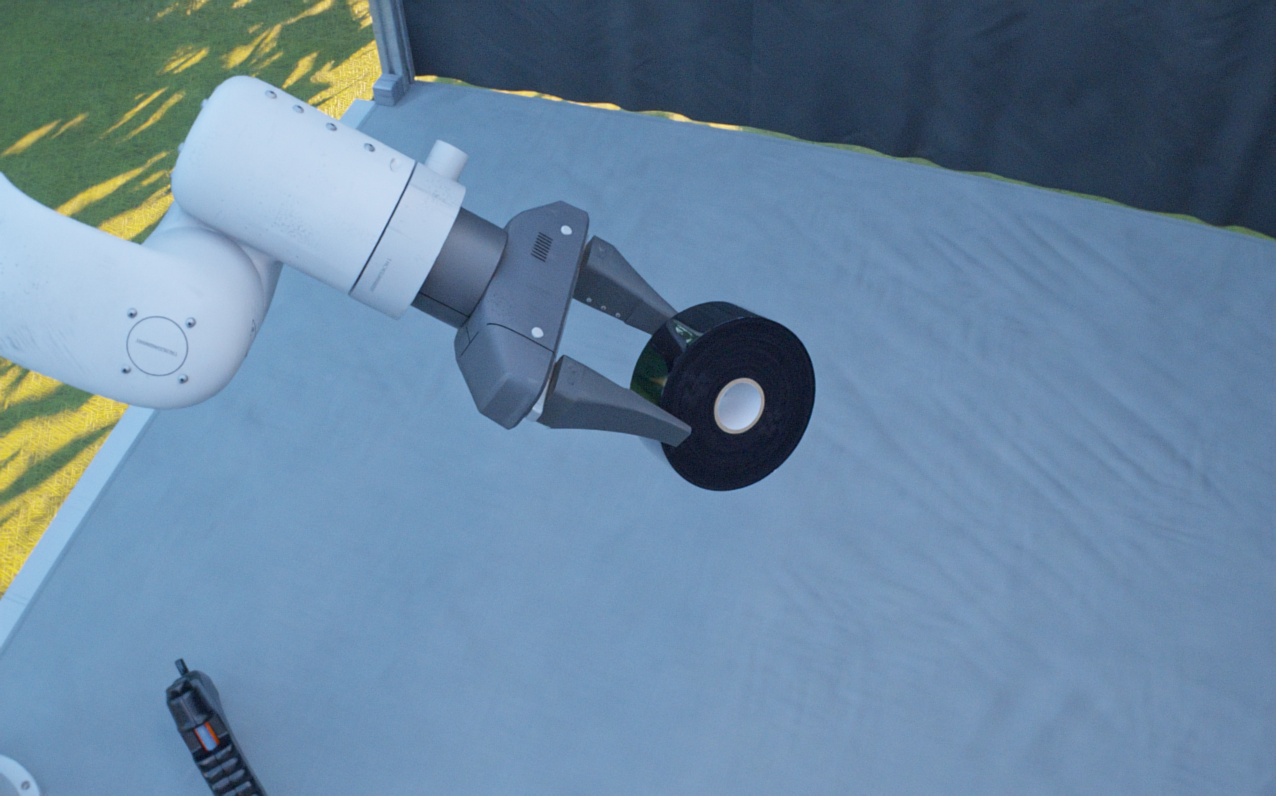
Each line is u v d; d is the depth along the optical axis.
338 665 0.944
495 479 1.060
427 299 0.589
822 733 0.896
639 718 0.910
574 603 0.977
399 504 1.045
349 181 0.555
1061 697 0.906
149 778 0.878
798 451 1.072
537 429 1.096
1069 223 1.259
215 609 0.978
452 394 1.125
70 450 2.263
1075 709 0.898
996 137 1.277
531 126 1.386
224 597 0.986
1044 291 1.193
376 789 0.874
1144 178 1.243
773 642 0.949
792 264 1.226
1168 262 1.218
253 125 0.541
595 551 1.009
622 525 1.026
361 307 1.203
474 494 1.050
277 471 1.071
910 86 1.258
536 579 0.993
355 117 1.416
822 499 1.037
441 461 1.075
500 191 1.312
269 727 0.908
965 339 1.153
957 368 1.130
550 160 1.344
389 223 0.562
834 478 1.051
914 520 1.020
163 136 2.914
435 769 0.885
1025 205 1.279
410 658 0.947
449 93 1.435
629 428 0.615
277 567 1.005
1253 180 1.203
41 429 2.300
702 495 1.044
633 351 1.154
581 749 0.894
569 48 1.356
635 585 0.987
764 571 0.992
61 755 0.889
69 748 0.893
